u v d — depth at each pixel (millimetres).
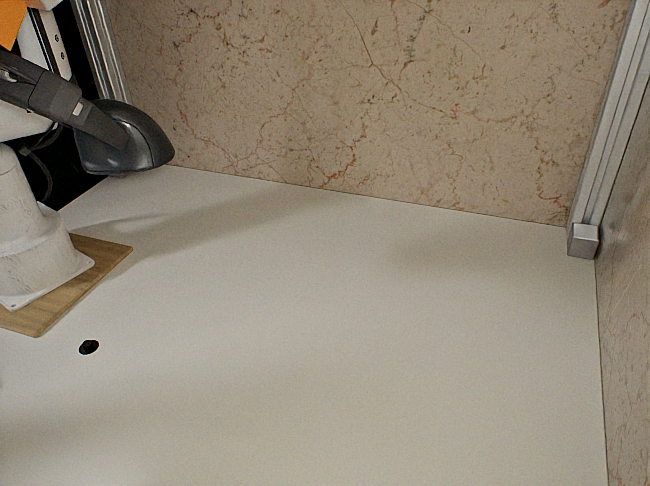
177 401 574
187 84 922
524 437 522
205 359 623
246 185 968
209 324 671
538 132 750
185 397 578
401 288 714
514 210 834
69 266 745
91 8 860
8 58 396
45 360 631
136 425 551
